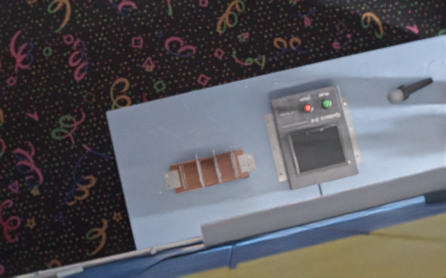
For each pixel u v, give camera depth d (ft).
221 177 9.727
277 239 6.229
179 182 9.720
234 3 12.958
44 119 12.825
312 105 9.582
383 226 4.341
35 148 12.786
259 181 9.759
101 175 12.740
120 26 12.942
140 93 12.846
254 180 9.760
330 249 3.510
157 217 9.732
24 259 12.636
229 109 9.836
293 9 12.941
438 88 9.836
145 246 9.704
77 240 12.656
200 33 12.920
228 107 9.838
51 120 12.822
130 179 9.774
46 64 12.901
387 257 2.452
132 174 9.779
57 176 12.745
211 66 12.873
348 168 9.516
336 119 9.567
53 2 12.989
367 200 6.883
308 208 6.882
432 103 9.821
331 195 6.891
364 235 3.939
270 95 9.846
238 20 12.933
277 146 9.783
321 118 9.568
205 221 9.723
